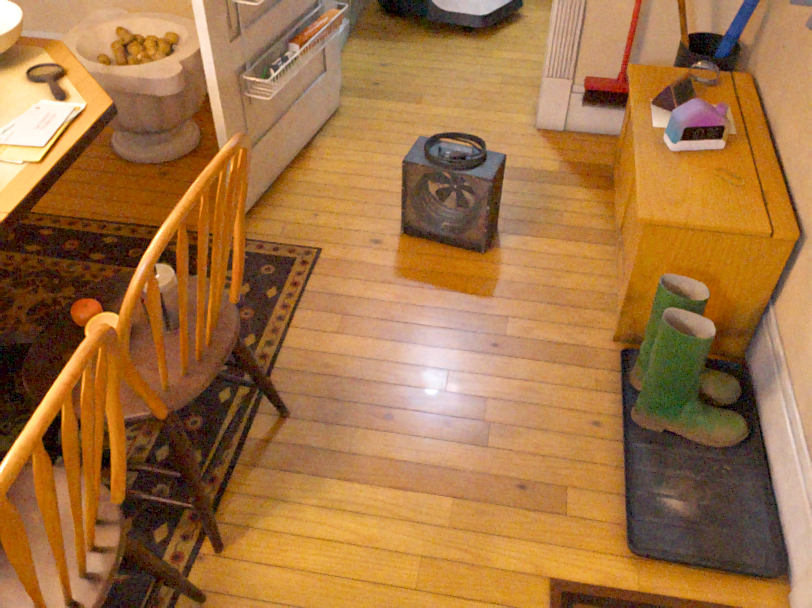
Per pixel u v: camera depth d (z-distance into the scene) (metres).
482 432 2.039
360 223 2.691
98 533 1.328
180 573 1.595
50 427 1.658
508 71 3.538
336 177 2.894
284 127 2.823
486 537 1.816
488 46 3.723
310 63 2.910
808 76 2.099
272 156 2.789
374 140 3.089
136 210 2.723
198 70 2.831
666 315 1.860
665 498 1.897
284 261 2.526
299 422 2.053
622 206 2.470
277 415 2.069
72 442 1.019
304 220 2.698
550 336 2.302
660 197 2.037
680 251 2.032
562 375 2.190
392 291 2.436
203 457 1.961
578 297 2.430
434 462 1.967
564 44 2.927
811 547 1.662
